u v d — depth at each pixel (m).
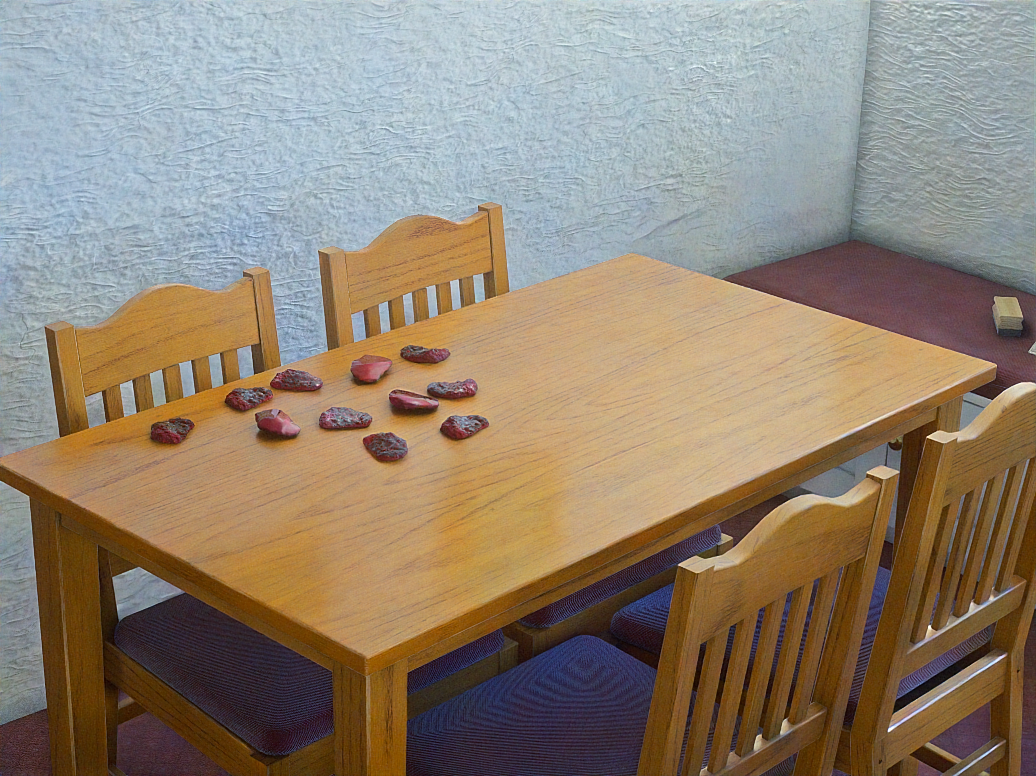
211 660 2.660
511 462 2.558
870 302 4.023
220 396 2.734
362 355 2.885
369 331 3.066
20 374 3.188
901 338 2.998
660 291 3.165
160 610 2.785
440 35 3.544
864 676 2.665
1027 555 2.744
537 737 2.486
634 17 3.847
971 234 4.228
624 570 2.945
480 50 3.617
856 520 2.284
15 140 3.066
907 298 4.044
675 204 4.071
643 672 2.661
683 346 2.947
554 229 3.873
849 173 4.411
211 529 2.364
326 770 2.588
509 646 2.791
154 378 3.360
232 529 2.366
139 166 3.222
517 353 2.906
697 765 2.258
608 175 3.924
